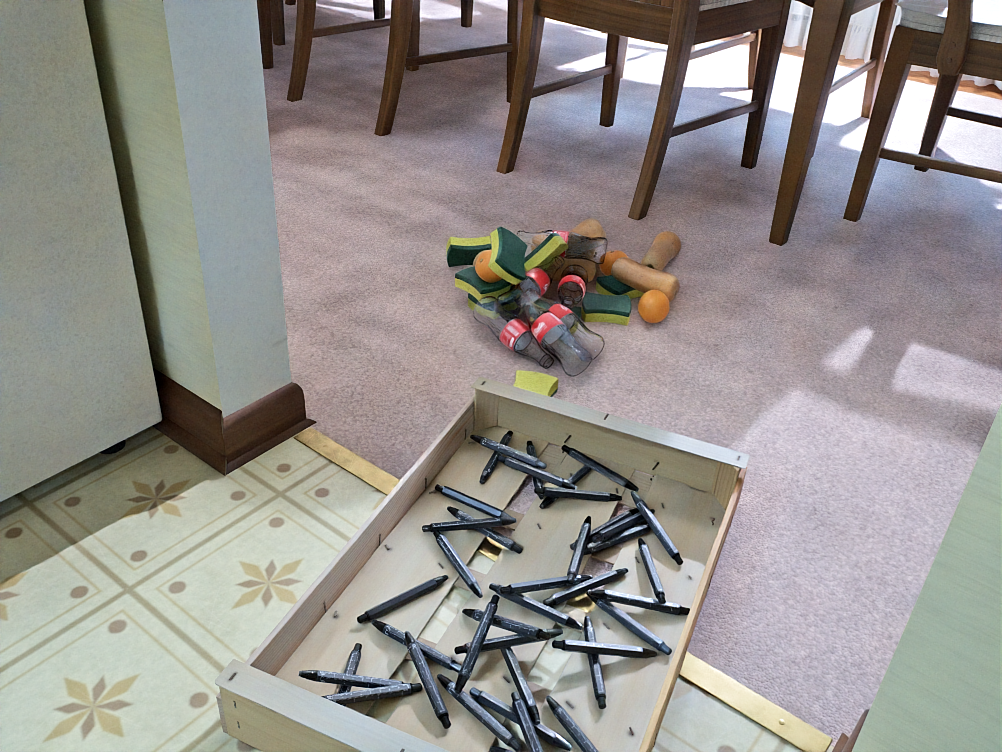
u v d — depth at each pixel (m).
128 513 1.179
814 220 2.111
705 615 1.082
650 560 1.119
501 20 3.702
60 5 0.963
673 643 1.032
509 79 2.725
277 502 1.211
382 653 1.003
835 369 1.564
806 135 1.841
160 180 1.092
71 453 1.186
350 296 1.695
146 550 1.126
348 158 2.298
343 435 1.340
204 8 0.986
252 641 1.017
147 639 1.012
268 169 1.139
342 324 1.608
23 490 1.151
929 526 1.236
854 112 2.859
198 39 0.994
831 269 1.896
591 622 1.041
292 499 1.217
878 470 1.334
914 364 1.591
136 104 1.057
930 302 1.792
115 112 1.094
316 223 1.960
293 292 1.697
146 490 1.218
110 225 1.106
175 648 1.004
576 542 1.135
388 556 1.126
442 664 0.986
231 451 1.258
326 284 1.730
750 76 2.994
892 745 0.736
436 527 1.157
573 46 3.396
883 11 2.589
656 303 1.633
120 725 0.920
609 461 1.302
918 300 1.797
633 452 1.279
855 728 0.888
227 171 1.091
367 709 0.942
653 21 1.935
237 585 1.085
